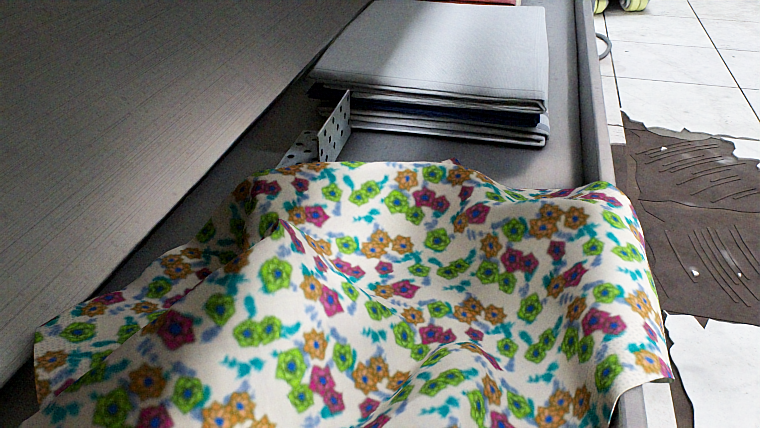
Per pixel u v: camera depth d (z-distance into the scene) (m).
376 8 0.649
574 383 0.270
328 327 0.275
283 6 0.642
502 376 0.280
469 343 0.290
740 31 2.100
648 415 0.801
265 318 0.259
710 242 1.120
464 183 0.373
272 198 0.348
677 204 1.227
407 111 0.488
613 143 1.430
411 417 0.243
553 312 0.305
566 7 0.794
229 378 0.248
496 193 0.365
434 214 0.374
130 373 0.242
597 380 0.253
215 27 0.544
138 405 0.239
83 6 0.458
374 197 0.375
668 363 0.260
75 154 0.372
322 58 0.518
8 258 0.310
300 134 0.493
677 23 2.174
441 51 0.535
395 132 0.500
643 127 1.507
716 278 1.035
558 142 0.485
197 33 0.522
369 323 0.294
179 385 0.243
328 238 0.358
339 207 0.369
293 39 0.612
